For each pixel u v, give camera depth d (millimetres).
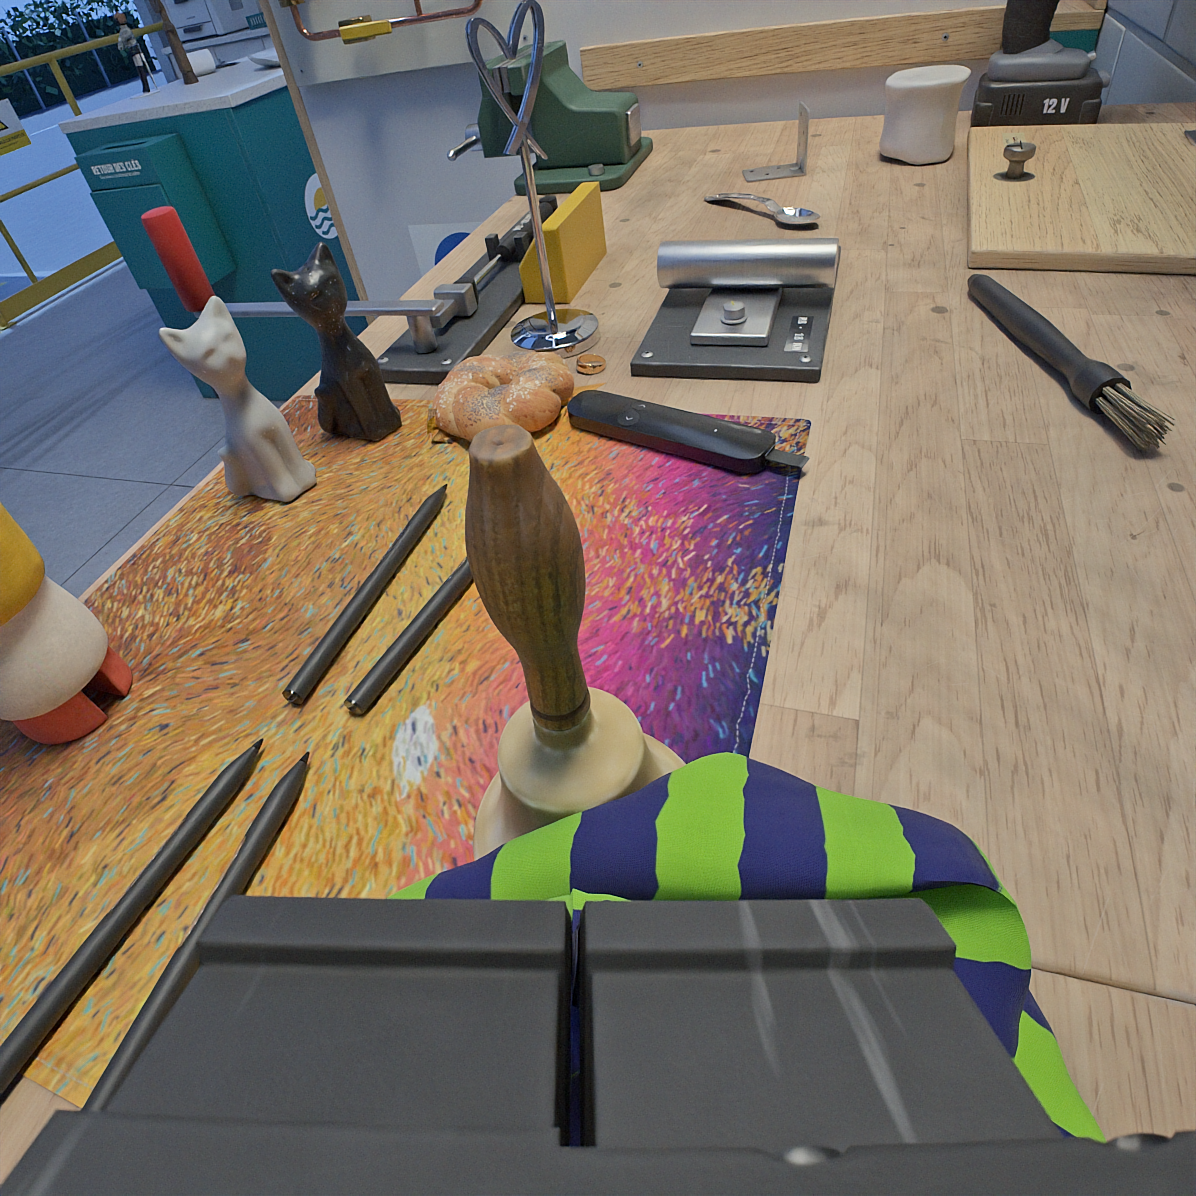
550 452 425
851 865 180
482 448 141
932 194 644
